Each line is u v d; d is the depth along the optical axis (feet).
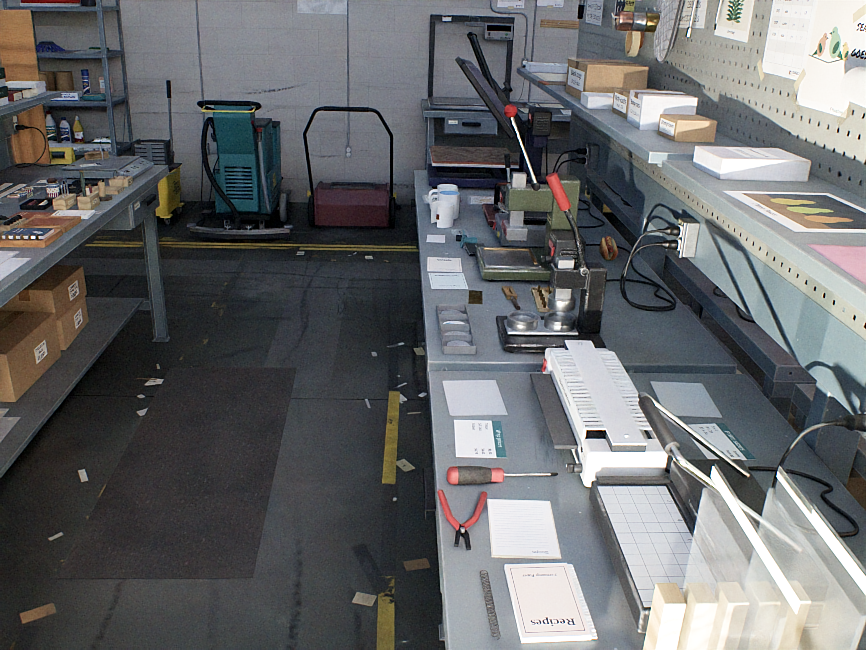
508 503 4.443
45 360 10.504
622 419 4.746
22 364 9.878
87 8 18.980
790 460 4.959
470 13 20.766
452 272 8.126
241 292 15.745
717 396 5.750
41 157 12.210
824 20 4.957
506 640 3.495
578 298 7.543
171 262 17.323
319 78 21.260
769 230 3.795
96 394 11.634
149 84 21.130
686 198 7.449
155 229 12.752
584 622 3.569
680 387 5.850
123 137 20.860
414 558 8.495
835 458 5.125
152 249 12.983
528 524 4.270
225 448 10.362
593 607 3.703
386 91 21.462
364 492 9.594
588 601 3.740
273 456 10.239
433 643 7.371
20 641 7.156
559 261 6.308
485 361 6.180
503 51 21.173
